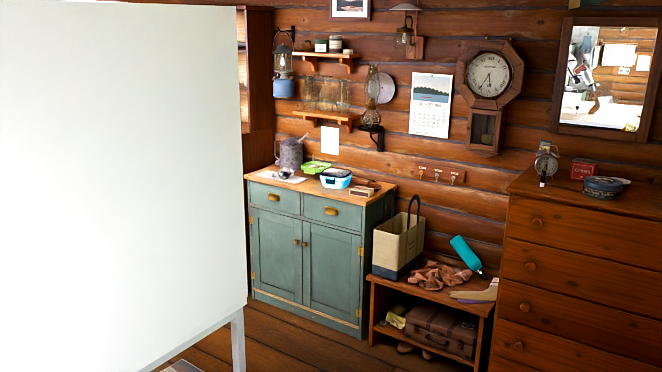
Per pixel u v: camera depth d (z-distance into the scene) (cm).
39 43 111.2
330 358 290.7
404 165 303.2
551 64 246.6
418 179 301.9
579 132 243.9
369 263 297.7
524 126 261.2
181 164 149.3
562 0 237.2
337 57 292.9
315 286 317.0
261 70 328.2
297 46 324.5
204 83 150.9
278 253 327.6
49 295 123.5
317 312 320.5
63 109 118.1
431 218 302.2
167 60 138.9
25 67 109.8
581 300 220.5
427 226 305.7
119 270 138.5
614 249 208.0
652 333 207.9
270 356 291.9
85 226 128.0
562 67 241.1
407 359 290.6
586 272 216.3
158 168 142.9
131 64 130.3
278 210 318.1
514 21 250.5
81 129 122.5
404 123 296.7
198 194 156.9
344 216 290.4
